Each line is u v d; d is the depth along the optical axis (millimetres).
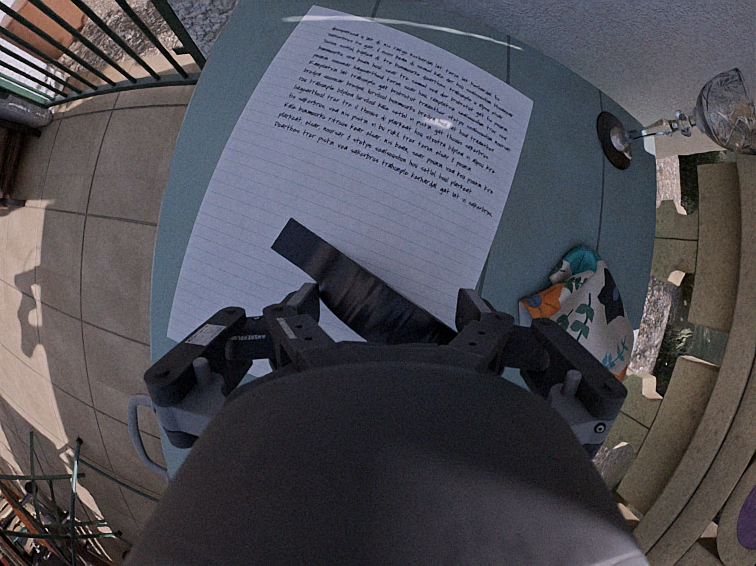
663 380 1114
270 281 205
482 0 220
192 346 83
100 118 559
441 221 217
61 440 633
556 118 222
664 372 1179
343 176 203
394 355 90
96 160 581
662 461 207
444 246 220
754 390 98
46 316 591
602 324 231
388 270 216
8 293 523
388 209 211
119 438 688
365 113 200
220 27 291
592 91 226
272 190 197
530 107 217
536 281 236
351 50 191
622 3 125
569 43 236
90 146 567
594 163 234
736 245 161
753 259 119
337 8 182
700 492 116
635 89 248
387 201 210
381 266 215
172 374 68
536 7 199
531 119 219
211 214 192
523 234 229
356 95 197
